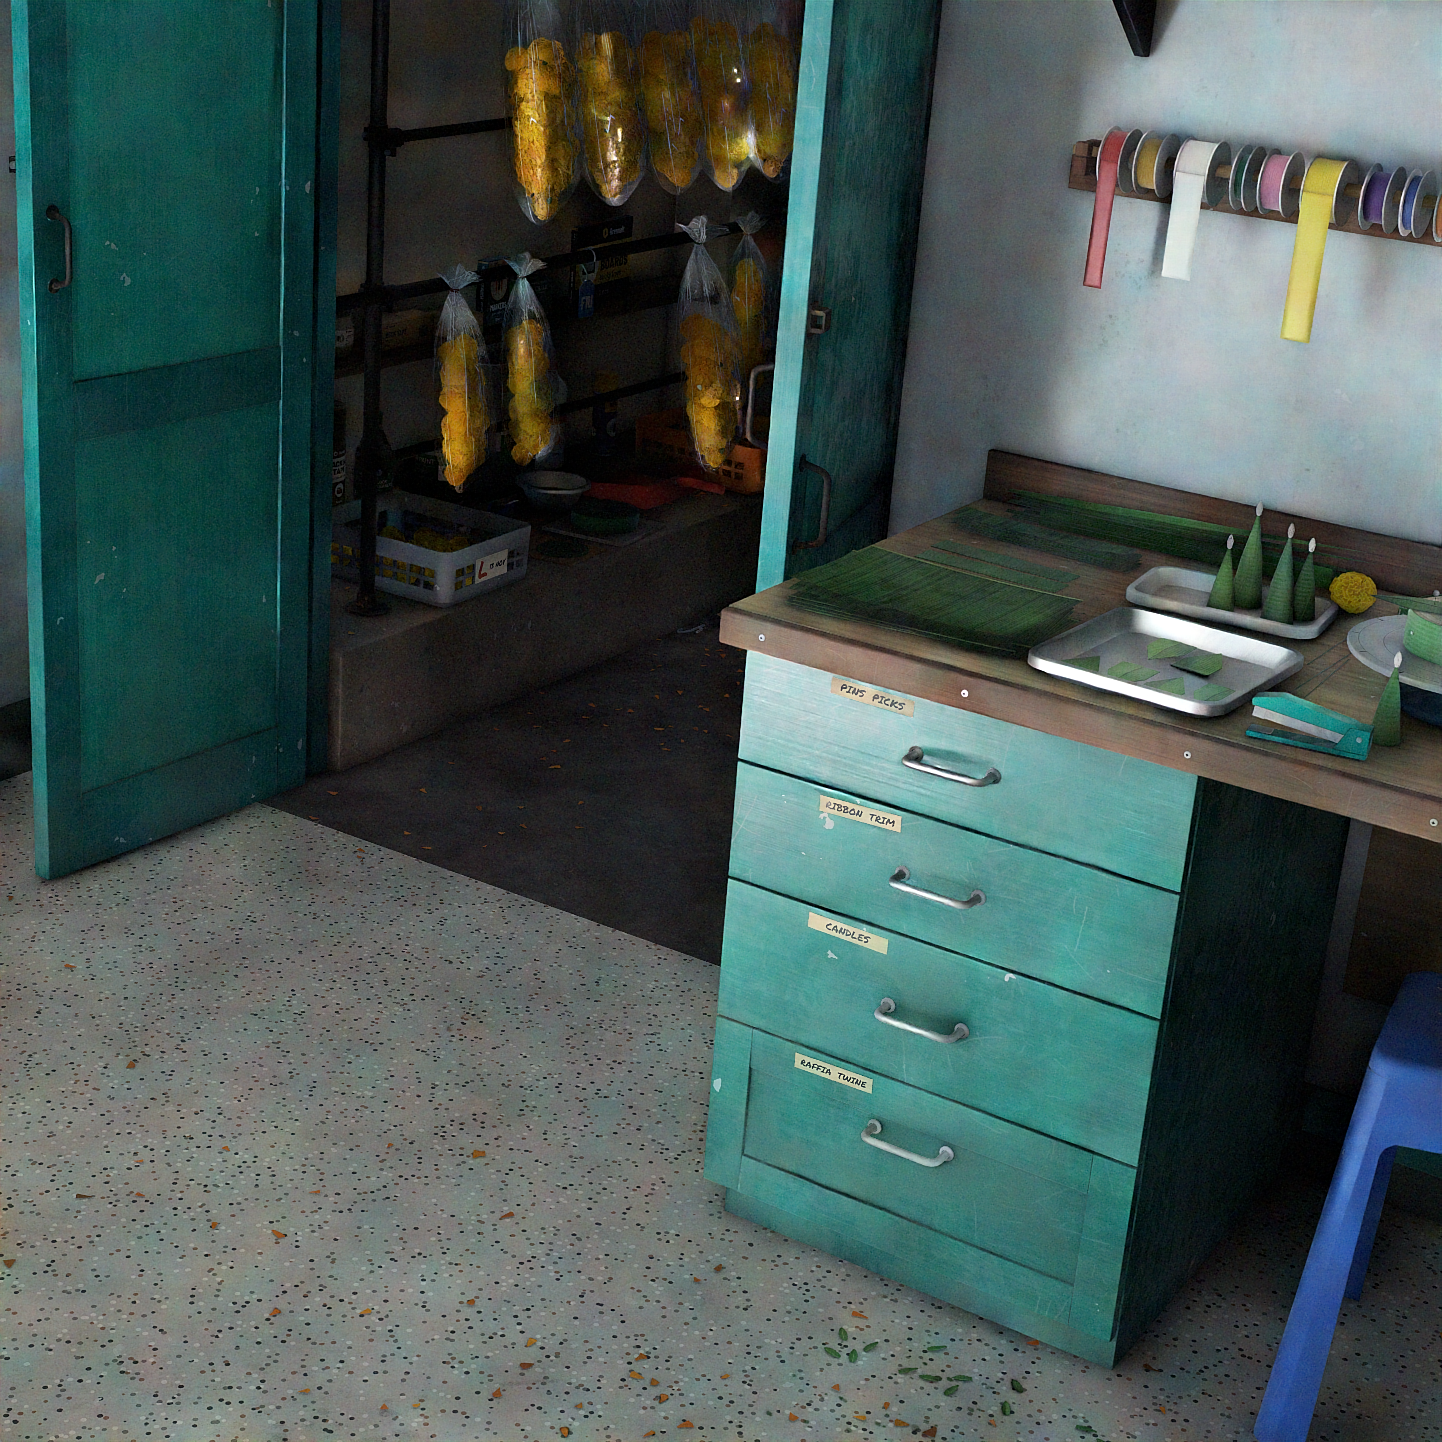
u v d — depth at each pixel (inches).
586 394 233.08
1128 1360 116.60
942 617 109.43
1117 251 125.93
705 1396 111.49
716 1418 110.04
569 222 223.64
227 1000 143.64
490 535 202.65
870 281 126.61
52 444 146.88
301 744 172.76
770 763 114.79
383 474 178.72
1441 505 120.27
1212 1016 113.68
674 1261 121.58
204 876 159.34
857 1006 115.78
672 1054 141.56
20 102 139.30
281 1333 113.55
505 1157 129.57
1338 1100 128.52
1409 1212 131.24
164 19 145.38
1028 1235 114.21
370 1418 108.18
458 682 187.28
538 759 182.86
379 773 177.97
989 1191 114.76
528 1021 144.01
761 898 117.18
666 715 193.65
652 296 228.69
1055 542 124.09
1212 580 119.80
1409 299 118.45
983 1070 112.84
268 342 159.89
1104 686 103.84
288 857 163.09
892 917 113.34
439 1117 132.93
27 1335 111.95
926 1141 115.98
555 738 187.15
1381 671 102.68
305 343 162.38
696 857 168.13
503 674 192.24
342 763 177.39
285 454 163.62
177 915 153.68
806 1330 116.91
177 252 151.09
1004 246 129.28
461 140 207.29
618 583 203.37
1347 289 119.96
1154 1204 113.33
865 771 112.00
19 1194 122.79
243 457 160.54
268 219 156.74
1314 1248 108.75
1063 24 124.27
